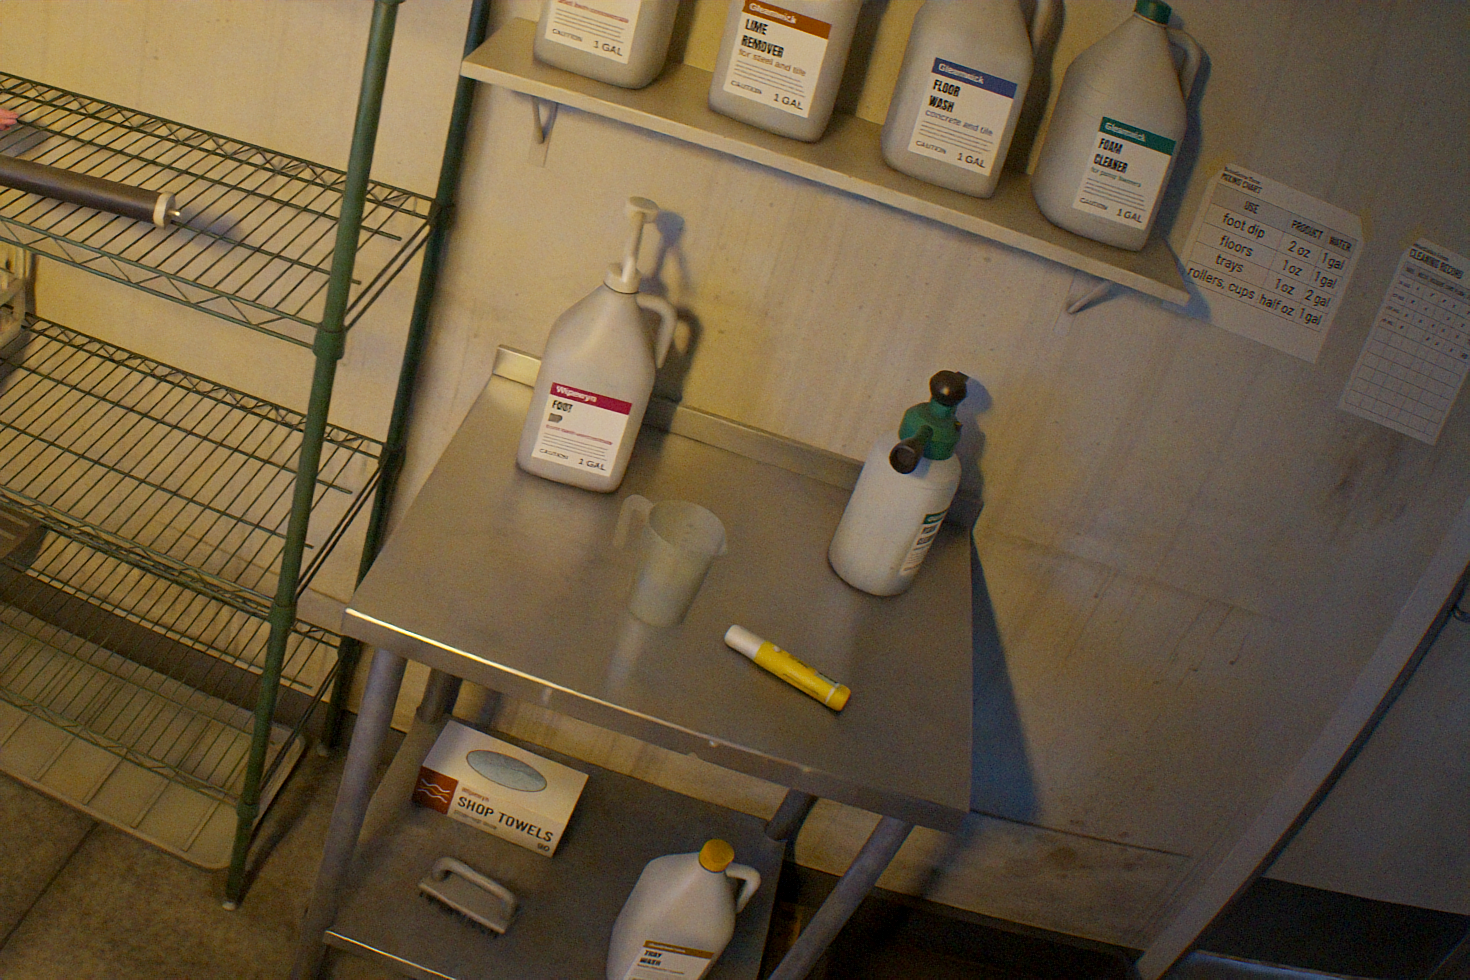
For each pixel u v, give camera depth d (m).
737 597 1.521
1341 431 1.410
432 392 2.006
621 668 1.392
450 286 1.924
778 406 1.782
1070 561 1.669
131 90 2.016
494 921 1.748
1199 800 1.695
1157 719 1.685
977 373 1.638
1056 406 1.603
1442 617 1.389
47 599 2.546
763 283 1.726
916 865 1.975
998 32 1.309
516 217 1.840
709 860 1.587
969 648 1.461
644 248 1.779
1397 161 1.258
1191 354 1.488
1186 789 1.700
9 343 2.149
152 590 2.420
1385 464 1.388
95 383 2.275
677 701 1.351
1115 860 1.802
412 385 1.973
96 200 1.655
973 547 1.729
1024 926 1.894
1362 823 1.653
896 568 1.517
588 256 1.818
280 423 2.109
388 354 2.012
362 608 1.437
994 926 1.899
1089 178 1.303
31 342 2.166
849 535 1.553
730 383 1.800
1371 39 1.227
